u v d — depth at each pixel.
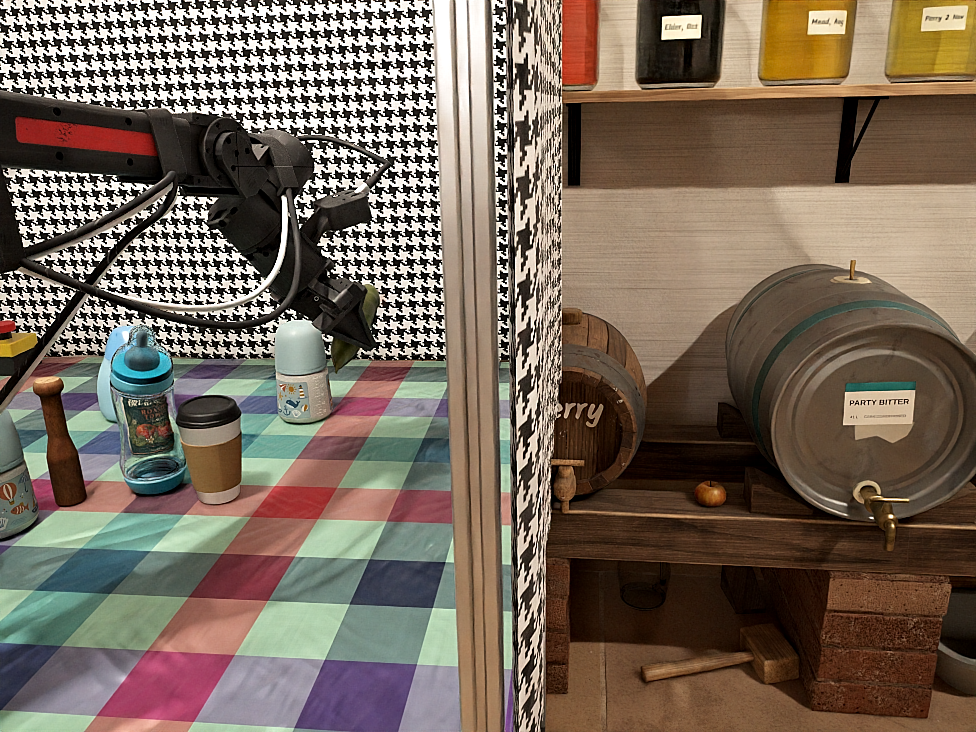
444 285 0.321
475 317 0.324
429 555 0.760
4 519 0.798
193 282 1.339
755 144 1.765
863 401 1.352
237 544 0.787
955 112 1.697
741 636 1.695
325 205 0.810
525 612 0.415
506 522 0.817
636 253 1.870
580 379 1.419
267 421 1.094
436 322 1.322
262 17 1.200
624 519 1.472
